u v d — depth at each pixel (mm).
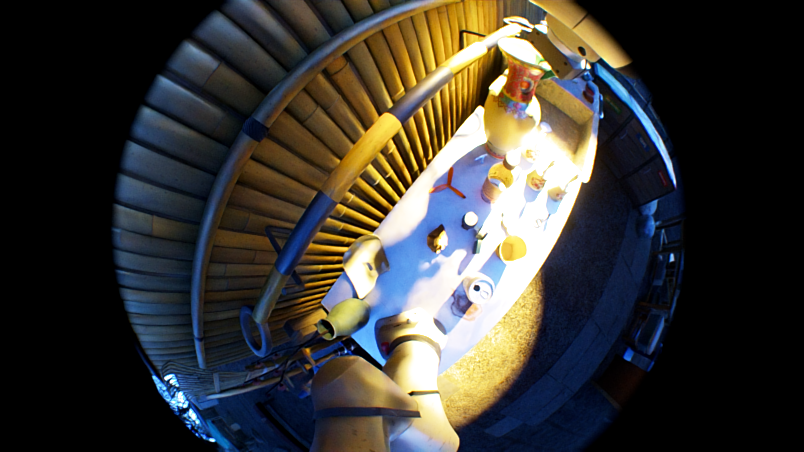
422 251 510
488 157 493
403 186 717
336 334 348
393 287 517
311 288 647
